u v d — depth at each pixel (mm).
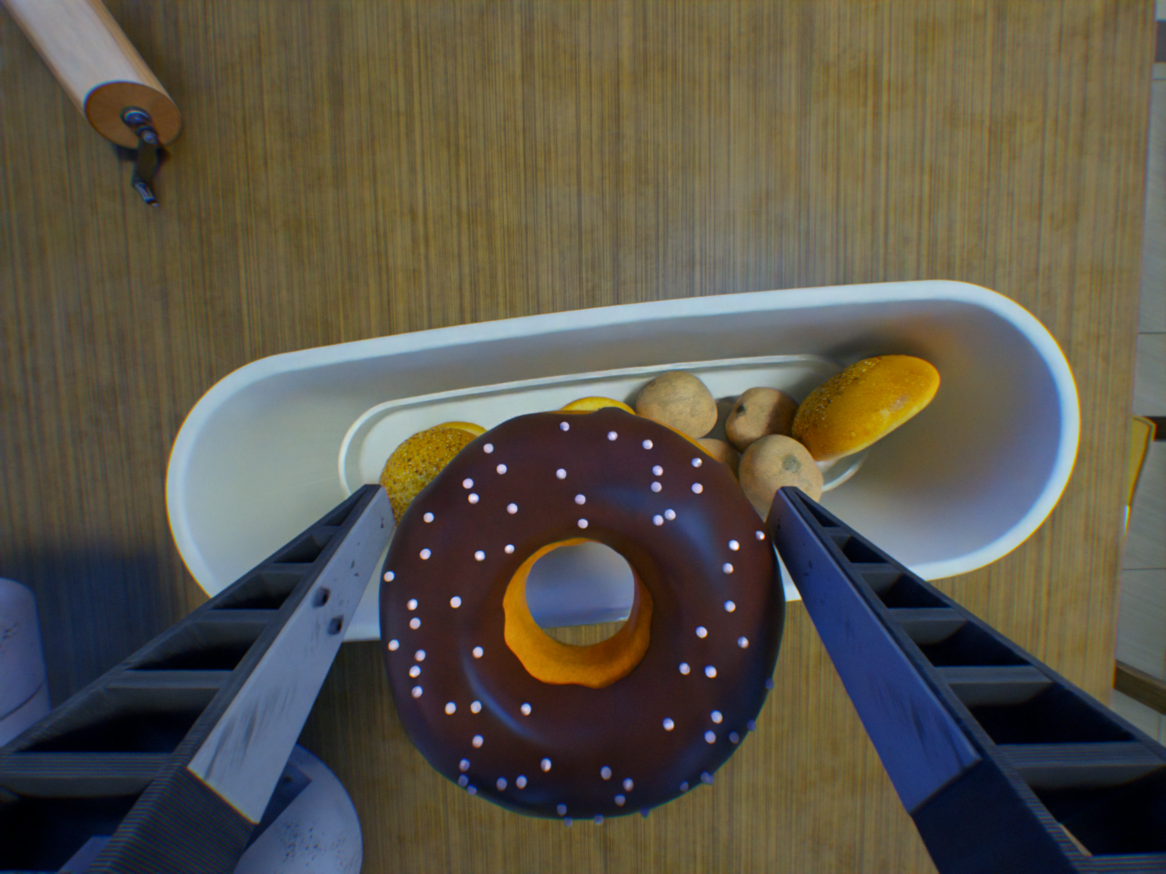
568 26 290
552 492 91
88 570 318
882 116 293
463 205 299
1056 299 301
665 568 91
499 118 295
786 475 213
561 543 106
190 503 183
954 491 212
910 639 68
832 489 279
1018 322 173
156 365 308
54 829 57
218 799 56
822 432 212
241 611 70
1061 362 173
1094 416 306
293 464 240
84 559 318
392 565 99
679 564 90
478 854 333
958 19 288
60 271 303
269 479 224
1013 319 173
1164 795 53
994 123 293
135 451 312
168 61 293
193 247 302
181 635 67
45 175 299
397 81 293
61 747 56
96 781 50
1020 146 294
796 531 97
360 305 304
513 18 290
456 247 301
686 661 91
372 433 296
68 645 323
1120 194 296
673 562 90
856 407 199
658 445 97
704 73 292
